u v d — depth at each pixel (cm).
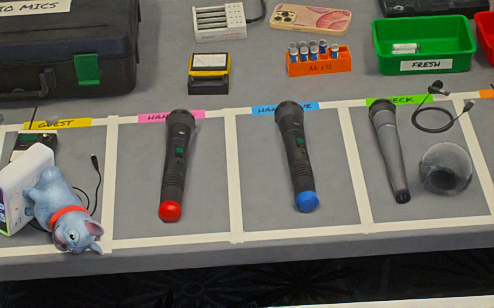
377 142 181.7
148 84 197.7
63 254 165.2
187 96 194.3
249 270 263.1
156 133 186.6
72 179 178.5
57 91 193.4
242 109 190.4
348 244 165.4
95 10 193.6
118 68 190.6
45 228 165.0
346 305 143.4
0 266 165.0
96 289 260.9
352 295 255.1
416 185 173.0
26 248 166.5
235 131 185.8
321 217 168.5
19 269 165.6
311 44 195.8
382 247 166.2
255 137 184.4
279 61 201.1
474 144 179.9
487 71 195.4
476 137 181.3
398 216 167.7
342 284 258.0
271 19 209.7
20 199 165.1
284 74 197.9
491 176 173.7
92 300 258.2
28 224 170.7
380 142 178.1
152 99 194.2
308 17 210.1
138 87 197.2
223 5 217.0
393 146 175.5
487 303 142.4
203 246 165.1
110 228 169.0
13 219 166.0
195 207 171.7
